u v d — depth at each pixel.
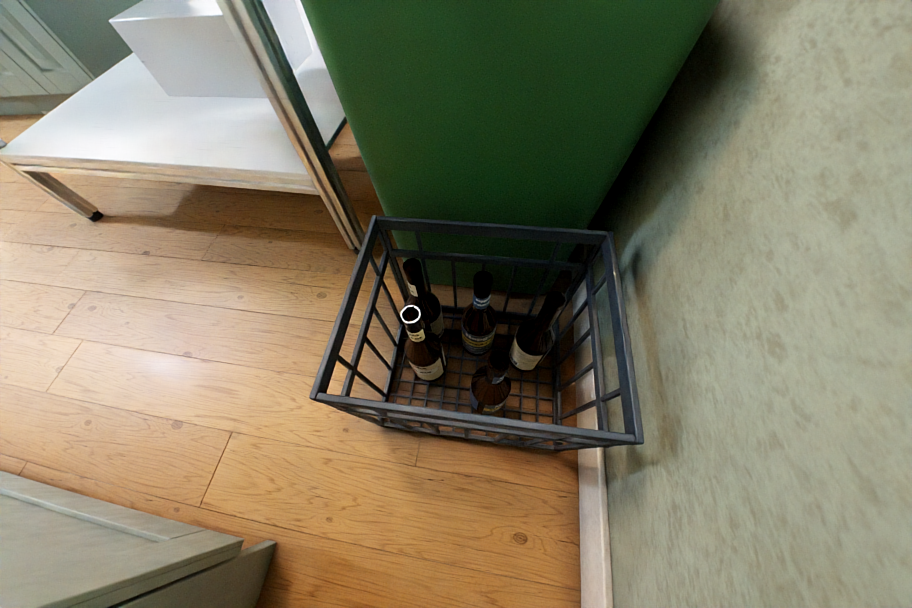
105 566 0.257
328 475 0.499
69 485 0.509
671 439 0.283
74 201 0.779
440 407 0.535
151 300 0.691
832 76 0.168
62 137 0.638
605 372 0.450
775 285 0.195
